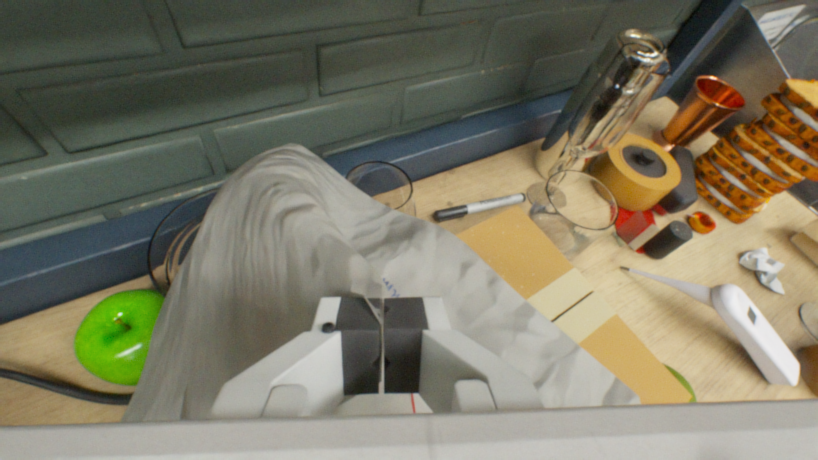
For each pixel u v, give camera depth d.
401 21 0.364
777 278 0.530
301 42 0.329
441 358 0.075
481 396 0.060
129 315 0.300
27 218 0.322
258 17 0.291
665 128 0.647
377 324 0.082
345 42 0.347
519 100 0.579
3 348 0.327
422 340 0.080
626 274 0.488
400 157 0.462
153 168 0.346
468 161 0.551
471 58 0.448
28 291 0.328
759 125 0.521
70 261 0.328
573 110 0.472
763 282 0.513
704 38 0.638
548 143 0.528
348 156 0.449
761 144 0.514
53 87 0.260
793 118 0.480
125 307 0.300
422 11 0.363
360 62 0.371
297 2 0.297
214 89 0.318
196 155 0.359
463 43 0.423
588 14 0.498
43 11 0.227
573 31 0.509
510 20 0.433
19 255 0.323
